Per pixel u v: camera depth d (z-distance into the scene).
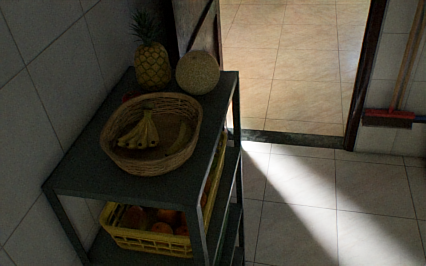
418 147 2.547
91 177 0.989
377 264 2.028
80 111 1.138
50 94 0.993
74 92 1.099
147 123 1.070
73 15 1.063
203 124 1.116
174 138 1.073
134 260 1.201
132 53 1.454
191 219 0.916
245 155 2.769
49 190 0.981
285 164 2.661
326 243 2.154
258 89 3.409
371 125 2.398
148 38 1.177
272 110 3.152
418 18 1.933
